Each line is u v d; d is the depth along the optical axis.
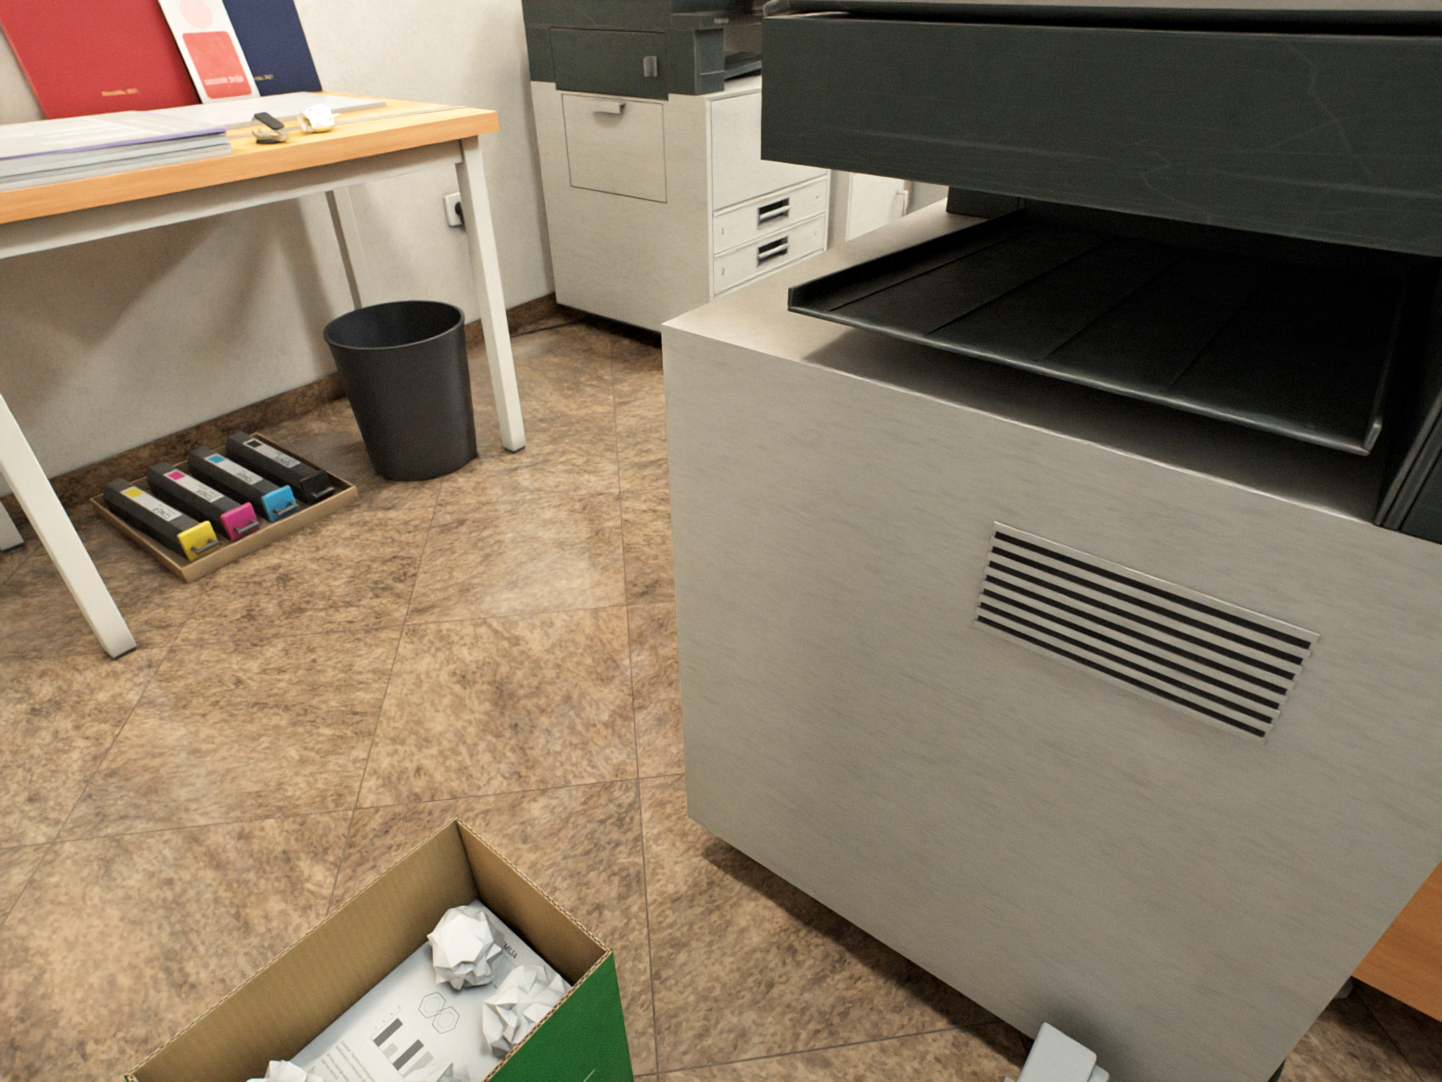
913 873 0.847
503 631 1.495
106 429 1.870
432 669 1.416
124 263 1.791
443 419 1.869
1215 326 0.618
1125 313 0.643
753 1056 0.912
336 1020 0.812
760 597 0.796
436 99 2.227
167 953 1.012
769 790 0.937
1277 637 0.514
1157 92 0.425
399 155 1.545
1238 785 0.577
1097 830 0.674
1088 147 0.455
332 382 2.259
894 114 0.511
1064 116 0.455
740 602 0.817
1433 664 0.468
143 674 1.411
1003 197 0.963
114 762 1.255
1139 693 0.590
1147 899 0.674
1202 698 0.562
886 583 0.691
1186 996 0.697
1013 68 0.460
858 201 2.677
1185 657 0.558
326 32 1.955
